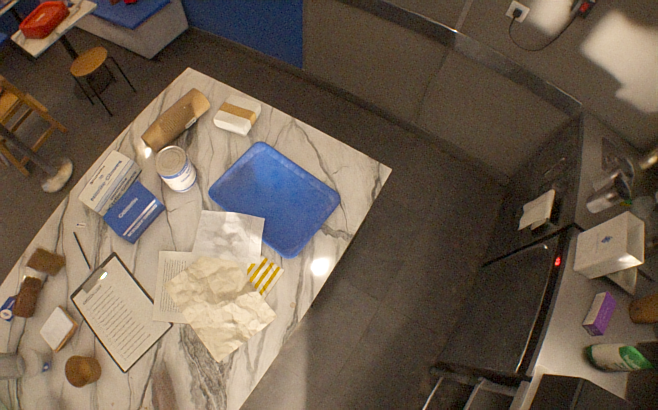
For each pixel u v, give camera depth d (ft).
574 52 3.465
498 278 4.510
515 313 3.483
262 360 2.596
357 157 3.471
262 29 7.168
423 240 6.093
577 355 2.502
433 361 5.083
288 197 3.263
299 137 3.585
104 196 3.050
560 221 3.517
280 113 3.735
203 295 2.835
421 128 6.885
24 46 5.557
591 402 1.795
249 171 3.394
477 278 5.310
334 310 5.551
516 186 5.671
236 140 3.576
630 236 2.444
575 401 1.833
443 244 6.047
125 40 7.872
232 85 7.853
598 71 3.387
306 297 2.842
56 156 7.036
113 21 7.125
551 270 3.214
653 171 3.504
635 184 3.401
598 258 2.561
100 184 3.111
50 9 5.716
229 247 3.042
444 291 5.642
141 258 2.989
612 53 3.043
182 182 3.133
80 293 2.795
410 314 5.481
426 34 4.891
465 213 6.325
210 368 2.555
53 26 5.635
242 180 3.349
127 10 7.208
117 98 7.796
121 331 2.654
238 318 2.750
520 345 2.981
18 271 2.872
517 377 2.852
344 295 5.667
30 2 8.943
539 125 4.854
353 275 5.825
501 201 6.432
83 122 7.482
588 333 2.592
